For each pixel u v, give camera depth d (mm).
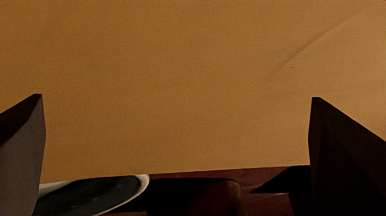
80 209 476
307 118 379
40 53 259
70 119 312
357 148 156
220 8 261
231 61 303
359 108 384
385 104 388
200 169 404
